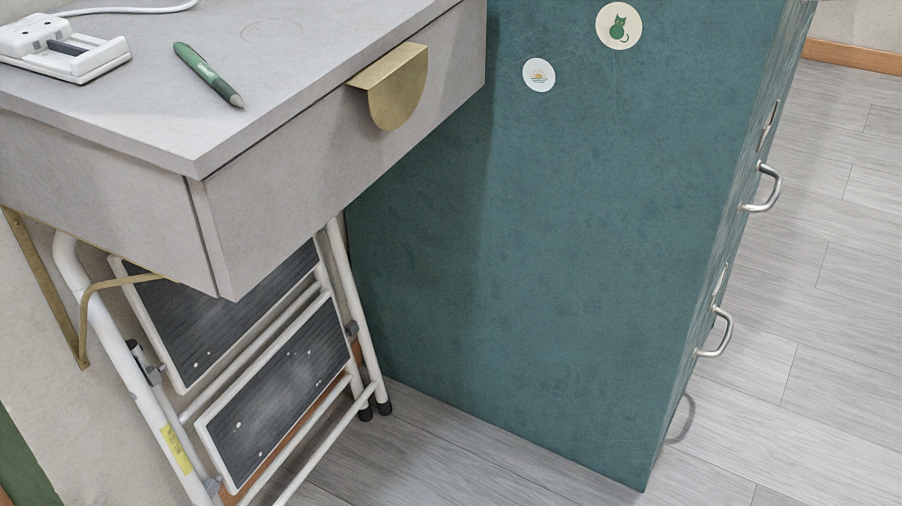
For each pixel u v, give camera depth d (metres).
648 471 1.244
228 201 0.566
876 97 2.341
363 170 0.722
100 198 0.622
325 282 1.209
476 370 1.323
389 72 0.662
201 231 0.579
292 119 0.603
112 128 0.549
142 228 0.616
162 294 0.897
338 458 1.342
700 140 0.859
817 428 1.391
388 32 0.679
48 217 0.691
